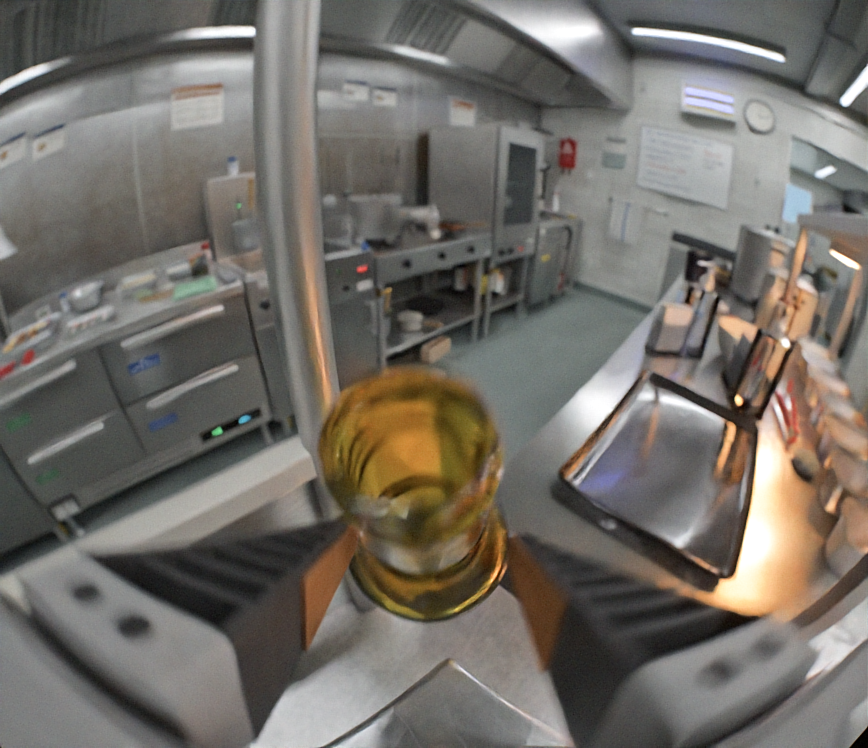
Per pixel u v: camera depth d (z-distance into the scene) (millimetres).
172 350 1081
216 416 1303
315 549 60
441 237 1995
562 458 431
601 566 58
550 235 2660
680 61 1797
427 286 2912
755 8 589
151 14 670
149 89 994
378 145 2059
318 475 163
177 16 773
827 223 345
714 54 1455
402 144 2177
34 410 700
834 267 3411
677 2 1004
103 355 883
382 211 1707
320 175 1888
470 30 1724
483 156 1972
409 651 231
